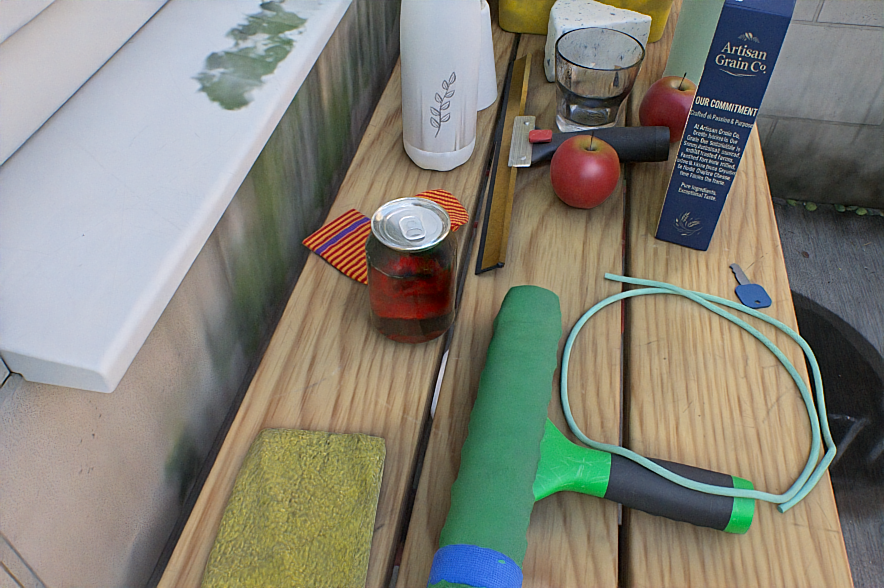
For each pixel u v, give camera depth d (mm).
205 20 534
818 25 1586
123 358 340
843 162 1794
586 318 581
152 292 360
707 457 500
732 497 444
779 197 1891
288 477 473
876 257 1744
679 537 460
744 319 589
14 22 376
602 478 455
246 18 545
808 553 455
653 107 726
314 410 522
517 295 543
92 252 370
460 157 705
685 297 605
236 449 499
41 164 408
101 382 331
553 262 632
